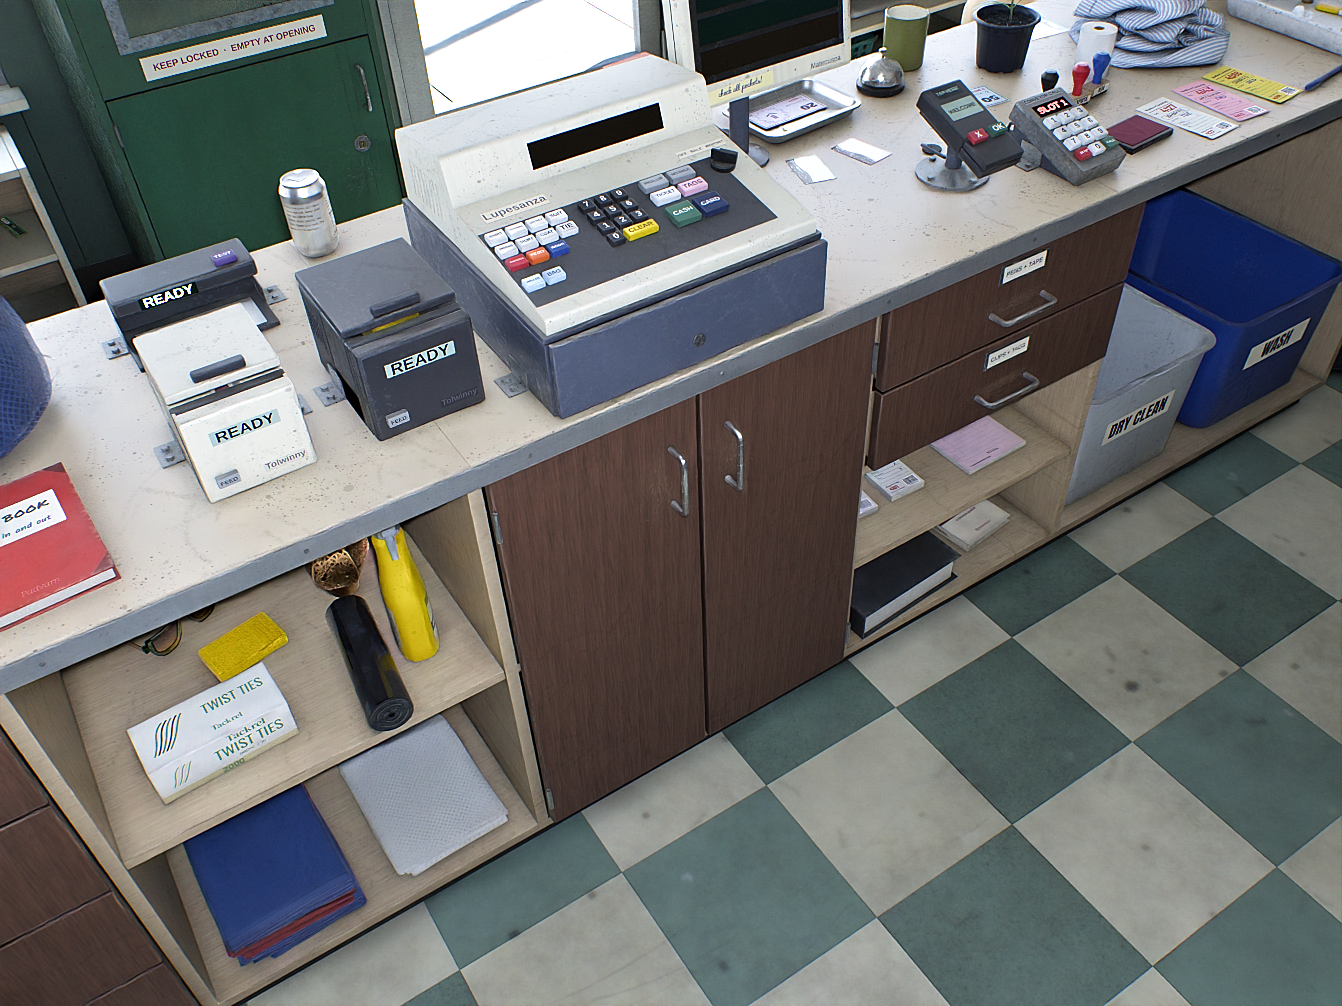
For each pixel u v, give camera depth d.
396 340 1.336
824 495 1.827
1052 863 1.964
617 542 1.612
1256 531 2.521
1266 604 2.368
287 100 2.777
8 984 1.443
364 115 2.903
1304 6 2.287
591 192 1.497
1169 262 2.923
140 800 1.535
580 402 1.414
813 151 1.917
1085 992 1.803
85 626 1.200
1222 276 2.809
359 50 2.805
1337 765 2.084
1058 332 1.937
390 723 1.594
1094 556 2.484
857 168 1.868
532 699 1.707
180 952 1.620
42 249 2.947
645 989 1.831
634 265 1.410
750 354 1.522
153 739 1.521
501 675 1.675
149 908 1.535
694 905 1.932
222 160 2.772
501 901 1.950
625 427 1.491
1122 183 1.801
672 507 1.635
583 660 1.722
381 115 2.927
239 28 2.627
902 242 1.697
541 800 1.907
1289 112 1.959
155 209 2.750
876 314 1.620
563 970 1.859
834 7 1.740
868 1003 1.803
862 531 2.097
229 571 1.257
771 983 1.831
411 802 1.954
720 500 1.687
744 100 1.825
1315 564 2.444
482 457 1.375
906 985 1.821
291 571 1.836
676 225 1.461
